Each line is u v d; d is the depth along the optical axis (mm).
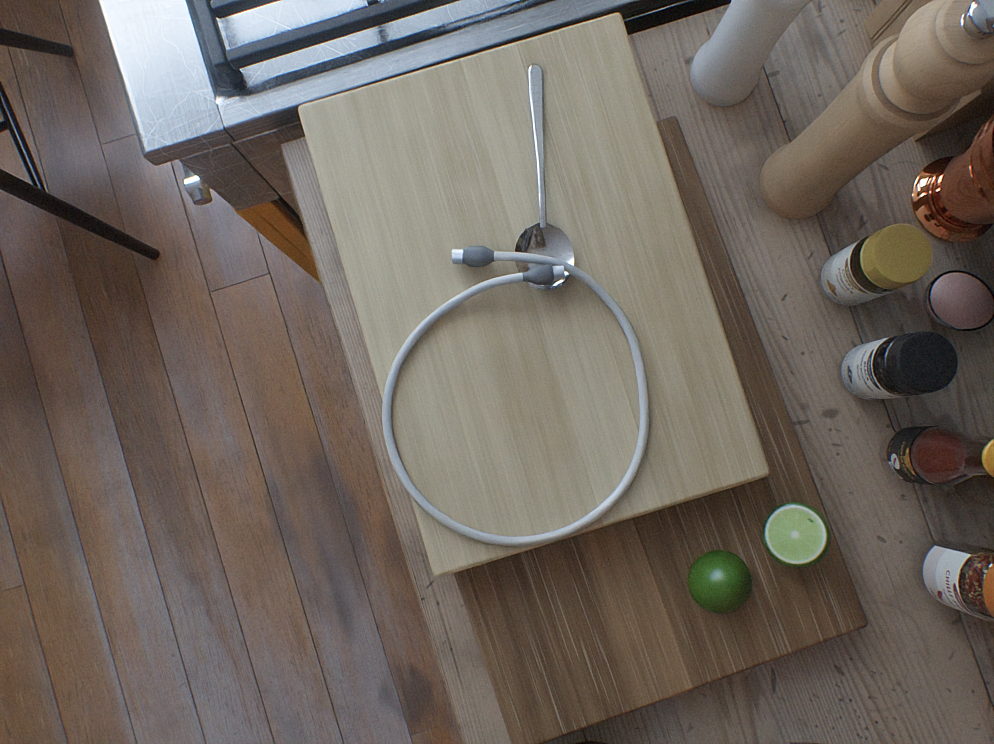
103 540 1537
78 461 1549
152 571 1532
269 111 670
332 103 634
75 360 1564
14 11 1618
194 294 1573
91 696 1514
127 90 672
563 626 634
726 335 652
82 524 1539
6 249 1581
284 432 1552
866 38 700
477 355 618
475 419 615
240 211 869
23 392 1559
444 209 627
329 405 1556
